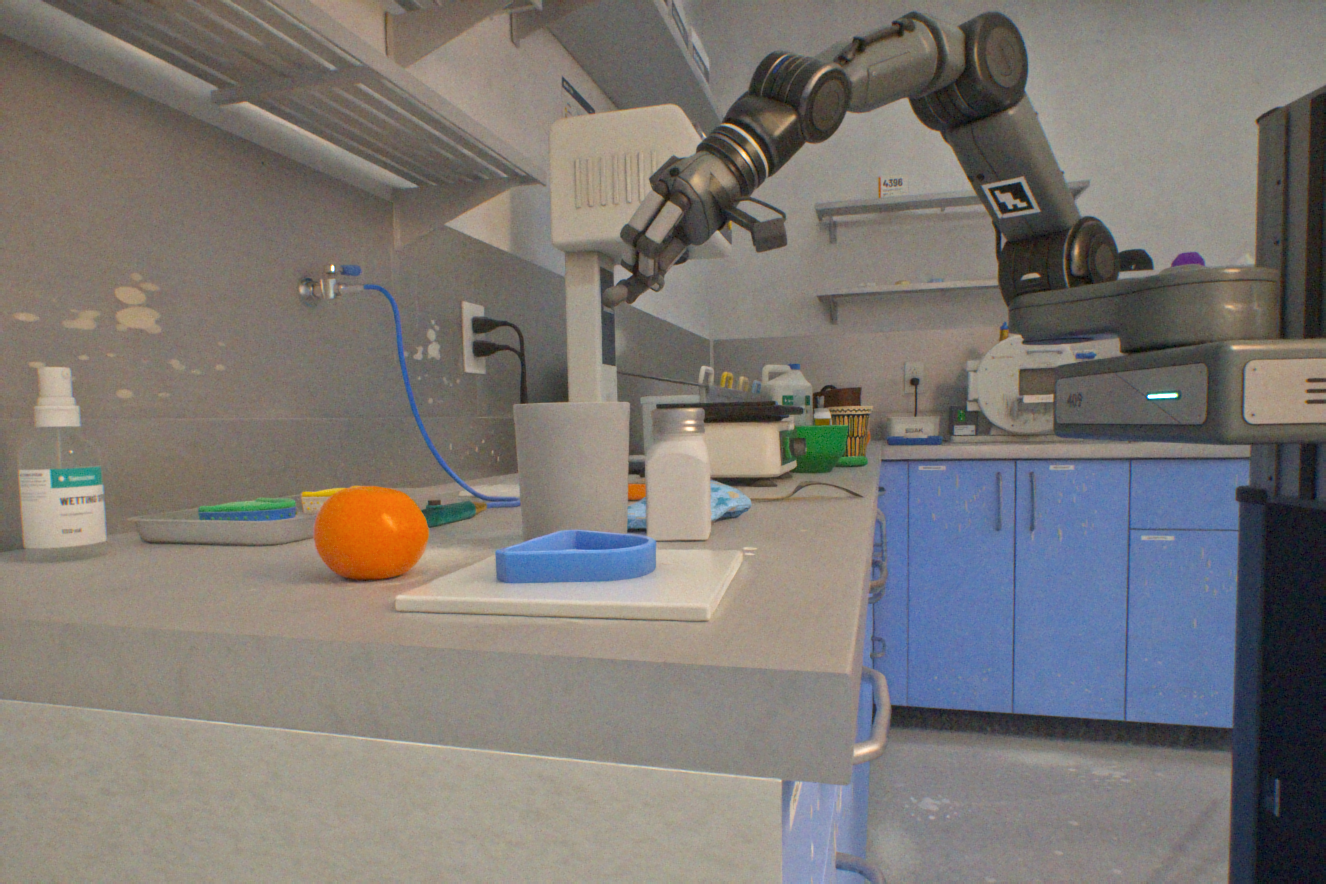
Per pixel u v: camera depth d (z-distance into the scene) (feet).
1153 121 8.987
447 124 3.106
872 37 2.280
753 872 0.961
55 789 1.265
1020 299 2.902
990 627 7.896
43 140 2.176
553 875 1.034
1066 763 7.527
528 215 5.201
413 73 3.925
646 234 2.131
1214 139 8.837
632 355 7.288
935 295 9.747
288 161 3.078
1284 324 2.690
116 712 1.220
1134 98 9.022
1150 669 7.528
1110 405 2.517
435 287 4.095
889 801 6.878
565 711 1.019
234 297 2.822
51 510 1.804
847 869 2.003
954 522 7.924
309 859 1.139
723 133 2.168
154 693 1.203
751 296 10.356
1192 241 8.962
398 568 1.526
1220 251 8.894
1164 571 7.441
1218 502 7.282
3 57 2.078
